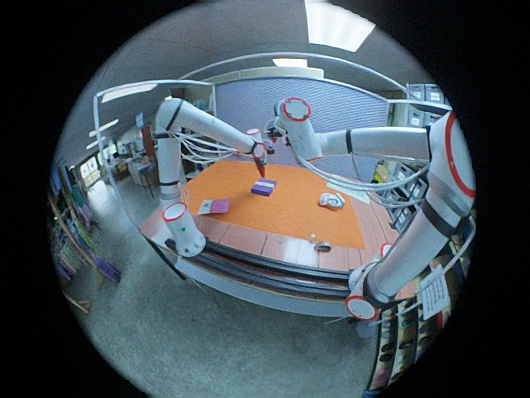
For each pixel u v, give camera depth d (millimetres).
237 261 599
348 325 826
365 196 1029
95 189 3791
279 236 714
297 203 934
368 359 434
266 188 1006
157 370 333
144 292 1008
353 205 922
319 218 815
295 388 399
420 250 111
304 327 902
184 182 3016
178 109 284
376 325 713
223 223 788
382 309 518
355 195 1034
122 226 1790
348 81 1550
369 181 1228
